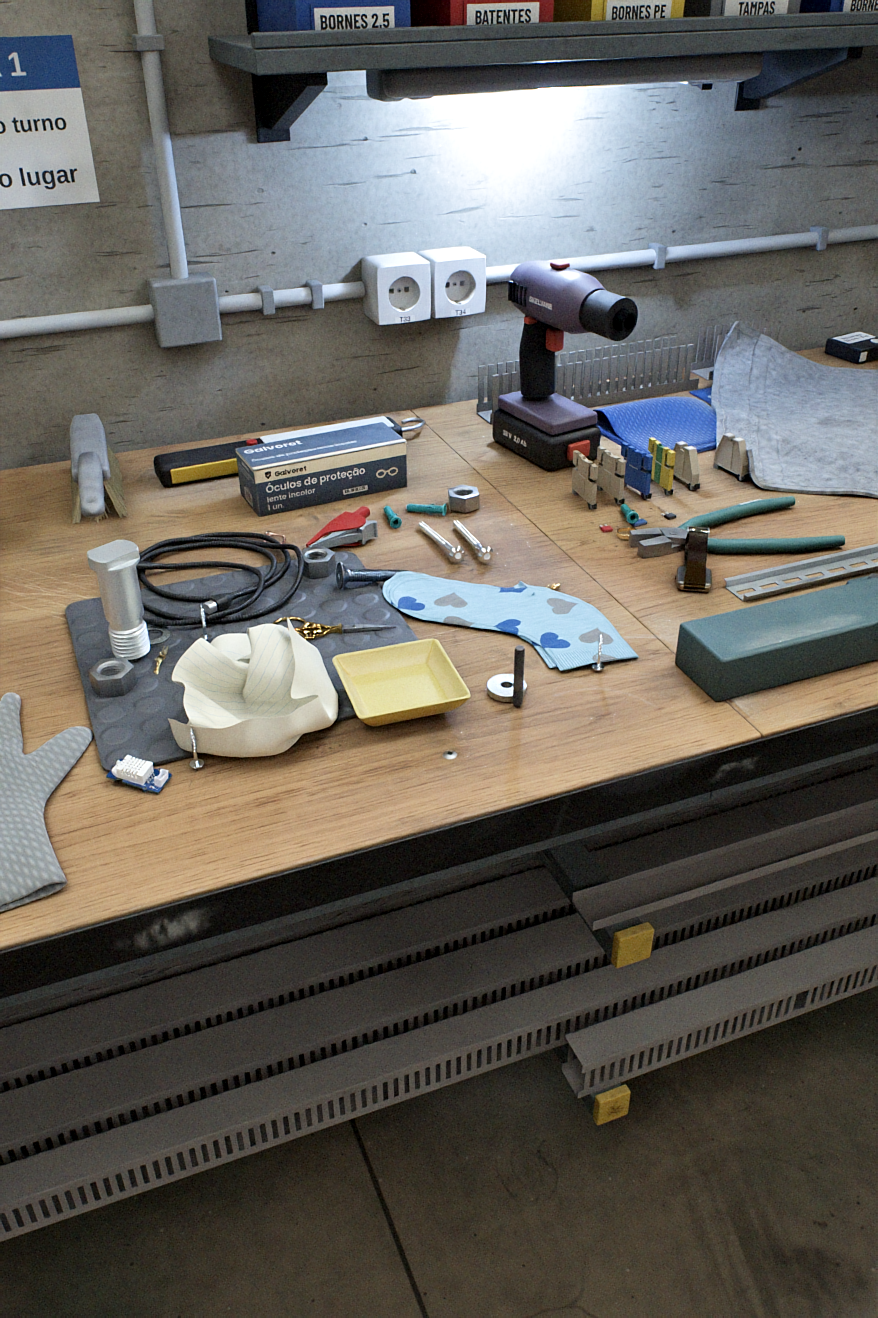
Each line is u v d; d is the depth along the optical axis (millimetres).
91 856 692
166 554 1038
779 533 1062
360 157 1204
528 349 1181
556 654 875
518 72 1080
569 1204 1429
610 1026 1230
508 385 1338
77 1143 1115
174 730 759
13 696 827
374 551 1039
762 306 1503
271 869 681
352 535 1037
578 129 1279
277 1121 1156
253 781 753
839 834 1196
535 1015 1244
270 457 1100
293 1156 1489
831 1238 1388
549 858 1186
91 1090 1167
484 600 948
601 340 1436
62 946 645
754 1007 1260
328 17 957
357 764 768
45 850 680
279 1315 1316
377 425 1171
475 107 1222
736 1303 1323
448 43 989
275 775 758
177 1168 1135
